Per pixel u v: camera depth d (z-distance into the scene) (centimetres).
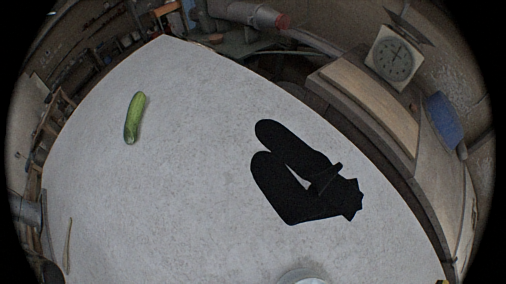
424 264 12.9
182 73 40.0
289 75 133.9
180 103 34.4
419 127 31.8
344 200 23.1
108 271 17.2
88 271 15.5
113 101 39.2
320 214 21.7
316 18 69.5
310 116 31.1
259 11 55.1
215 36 81.3
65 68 135.7
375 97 34.2
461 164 22.3
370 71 43.1
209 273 19.6
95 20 129.4
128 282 17.1
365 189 23.9
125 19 209.9
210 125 31.0
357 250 19.4
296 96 104.0
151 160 28.3
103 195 25.1
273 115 31.4
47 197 22.9
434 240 20.2
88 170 28.0
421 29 19.9
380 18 37.2
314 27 76.7
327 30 71.4
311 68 108.1
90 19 116.0
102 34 185.6
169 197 25.1
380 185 23.9
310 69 109.7
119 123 33.9
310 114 31.3
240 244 21.7
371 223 21.1
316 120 30.6
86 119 38.0
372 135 33.1
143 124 32.6
